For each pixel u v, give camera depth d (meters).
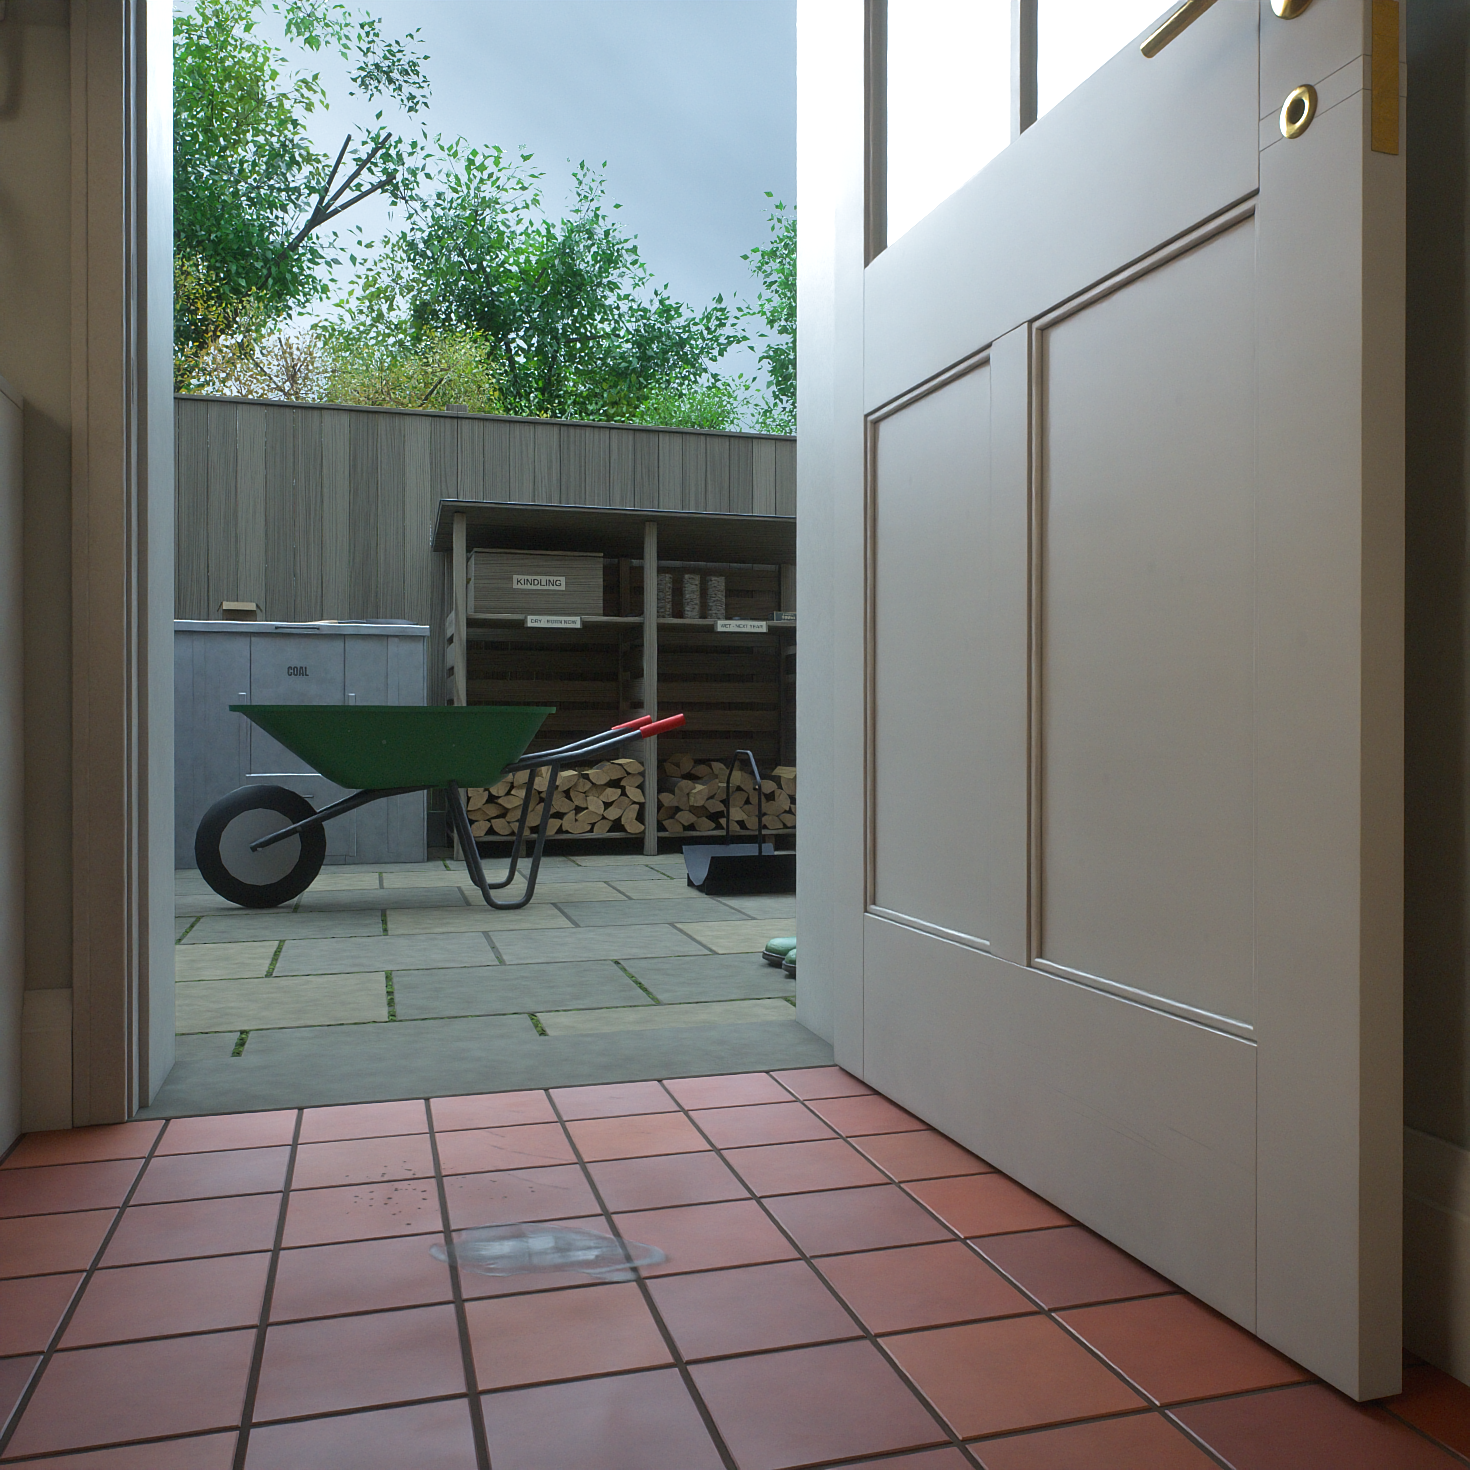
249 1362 0.982
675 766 5.256
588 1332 1.031
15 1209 1.294
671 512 4.896
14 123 1.550
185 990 2.382
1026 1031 1.335
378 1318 1.055
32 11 1.554
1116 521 1.204
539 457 5.413
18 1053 1.526
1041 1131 1.308
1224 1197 1.043
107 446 1.566
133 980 1.596
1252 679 1.028
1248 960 1.033
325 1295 1.098
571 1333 1.029
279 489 5.121
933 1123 1.538
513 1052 1.914
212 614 5.052
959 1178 1.384
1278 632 0.984
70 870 1.571
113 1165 1.425
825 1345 1.013
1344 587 0.920
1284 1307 0.979
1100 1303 1.086
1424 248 1.009
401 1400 0.926
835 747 1.829
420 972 2.557
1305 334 0.956
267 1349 1.002
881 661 1.707
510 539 5.134
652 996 2.324
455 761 3.432
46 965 1.564
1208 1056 1.062
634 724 3.990
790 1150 1.476
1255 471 1.013
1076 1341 1.020
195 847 3.427
